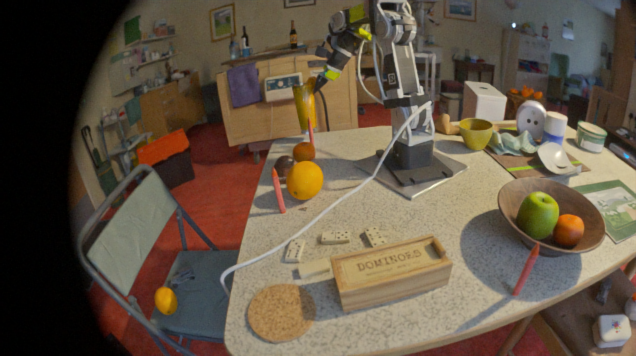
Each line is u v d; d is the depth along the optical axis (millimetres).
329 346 306
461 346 985
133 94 2196
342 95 1986
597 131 773
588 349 466
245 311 340
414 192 580
